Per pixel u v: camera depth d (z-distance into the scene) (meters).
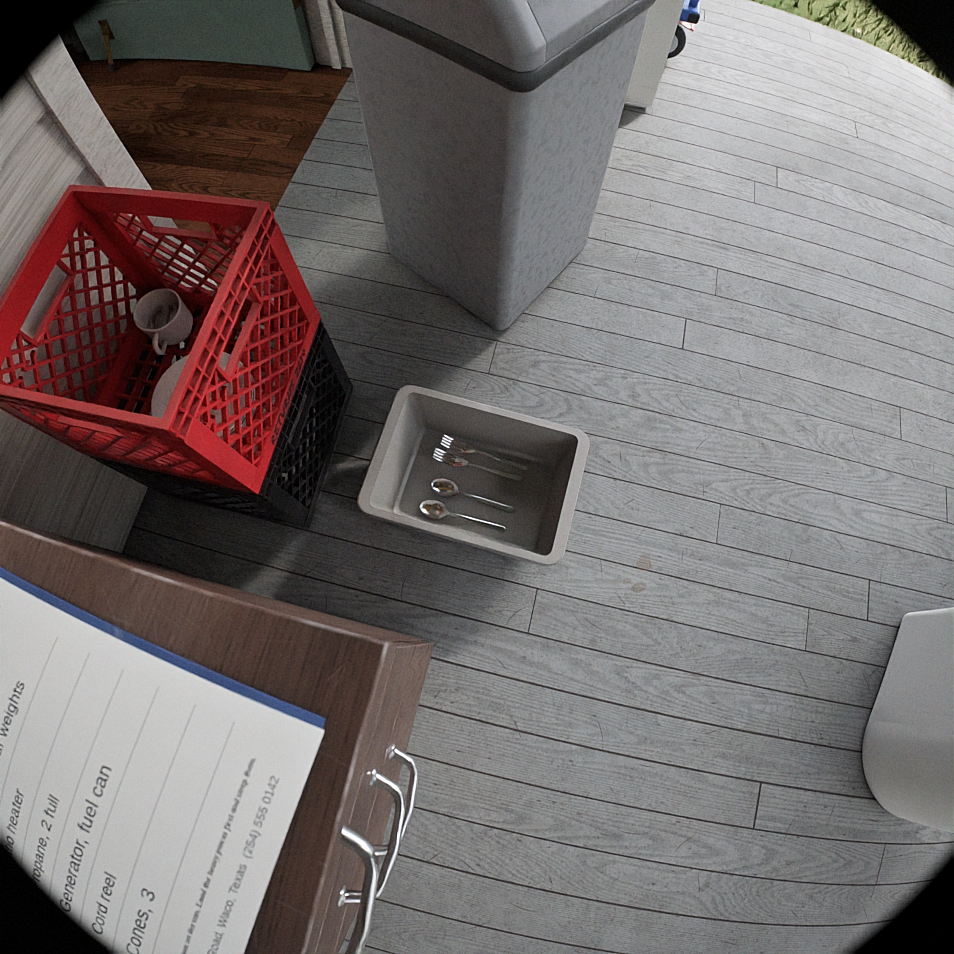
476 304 1.181
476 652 1.010
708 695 0.991
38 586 0.316
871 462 1.146
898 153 1.481
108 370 0.842
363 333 1.223
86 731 0.287
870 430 1.171
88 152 0.716
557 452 1.087
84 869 0.261
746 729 0.971
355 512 1.091
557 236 1.092
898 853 0.887
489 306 1.149
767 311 1.265
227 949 0.253
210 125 1.442
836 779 0.939
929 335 1.261
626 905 0.873
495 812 0.923
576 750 0.958
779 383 1.203
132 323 0.871
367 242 1.305
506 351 1.214
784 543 1.086
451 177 0.890
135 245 0.780
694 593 1.051
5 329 0.621
